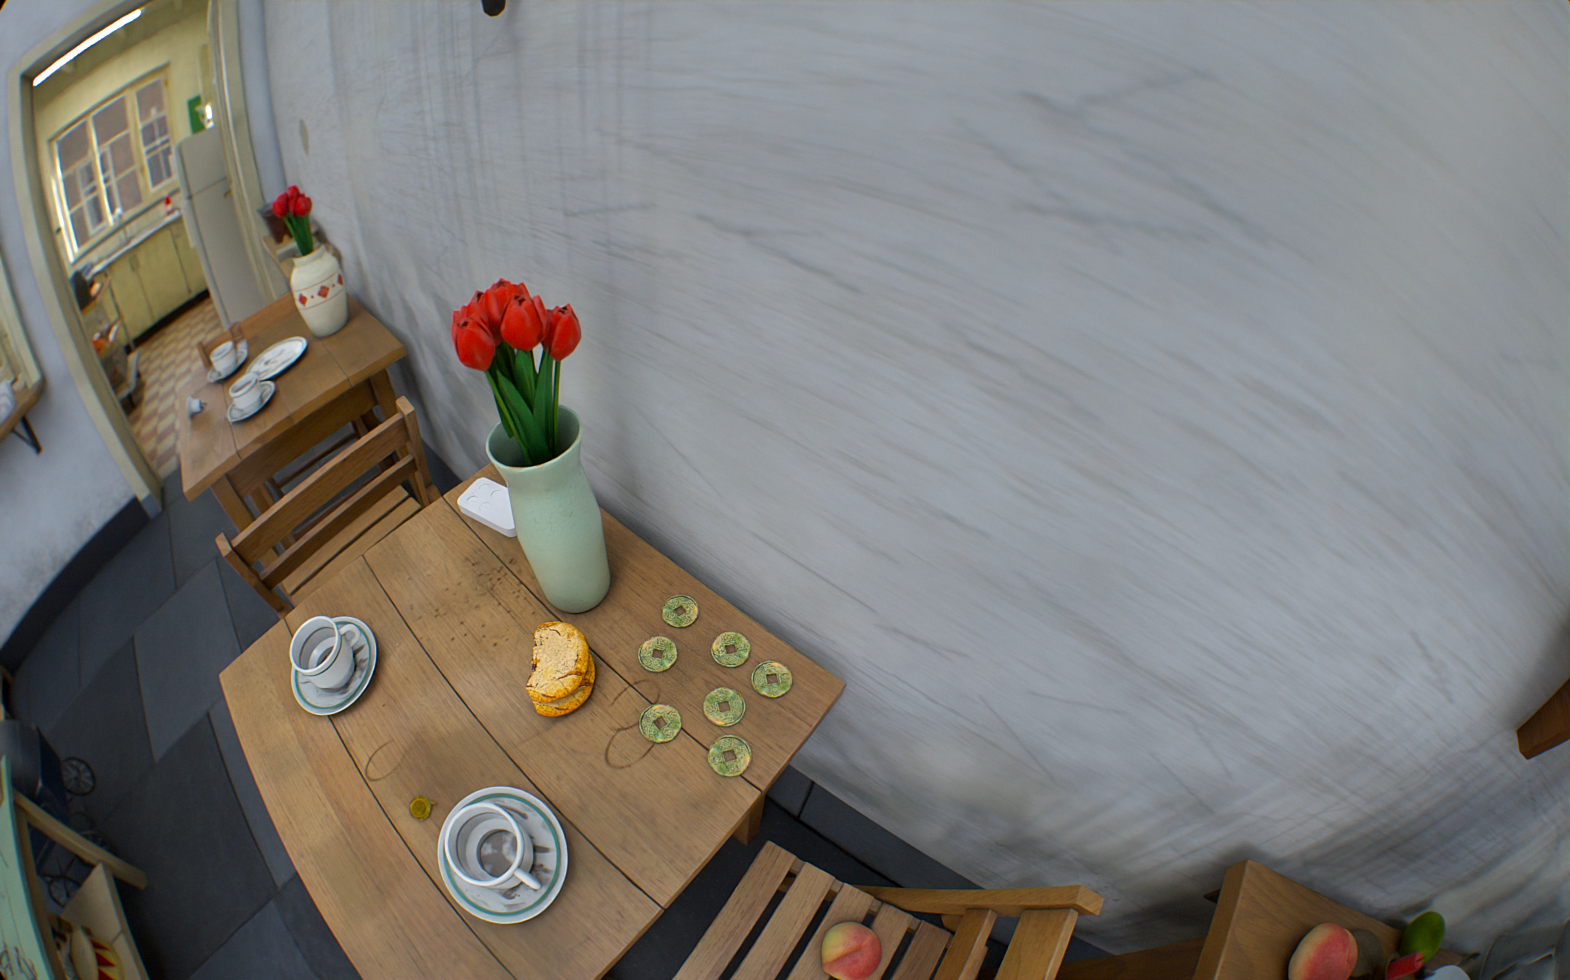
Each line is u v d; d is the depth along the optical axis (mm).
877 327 382
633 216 464
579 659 548
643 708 576
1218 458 273
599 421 699
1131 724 419
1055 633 425
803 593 620
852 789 860
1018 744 532
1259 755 337
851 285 376
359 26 577
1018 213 279
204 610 1223
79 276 1187
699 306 477
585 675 572
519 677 581
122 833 581
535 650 573
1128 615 370
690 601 678
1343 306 181
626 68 372
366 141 760
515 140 502
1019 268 297
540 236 567
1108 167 233
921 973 578
